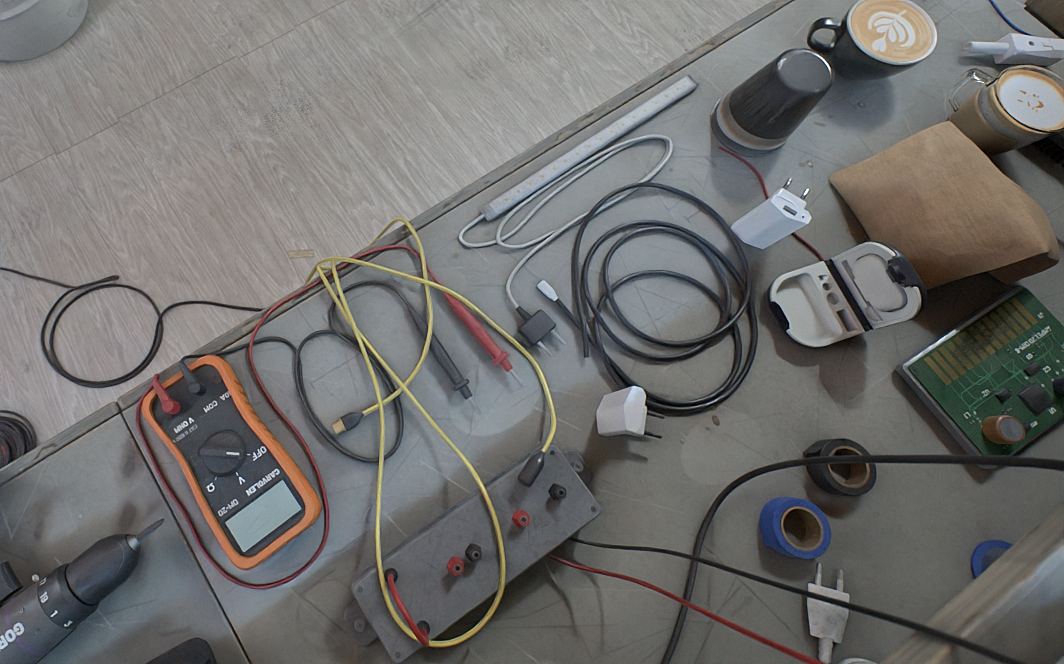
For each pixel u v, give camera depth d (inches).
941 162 21.68
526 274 23.36
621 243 23.55
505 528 19.08
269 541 19.00
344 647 19.49
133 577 20.17
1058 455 21.17
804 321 22.54
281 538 18.90
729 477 21.02
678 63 26.33
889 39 23.96
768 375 22.10
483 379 22.12
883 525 20.51
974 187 21.10
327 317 22.88
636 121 24.96
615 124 24.91
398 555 18.86
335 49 64.56
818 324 22.50
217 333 55.05
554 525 19.10
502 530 19.06
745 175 24.61
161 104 62.59
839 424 21.55
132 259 57.33
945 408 21.09
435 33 65.11
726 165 24.76
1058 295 22.97
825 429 21.50
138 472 21.20
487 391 21.99
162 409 20.28
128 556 18.97
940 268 21.68
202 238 57.94
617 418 19.70
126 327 55.28
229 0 66.65
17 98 62.92
